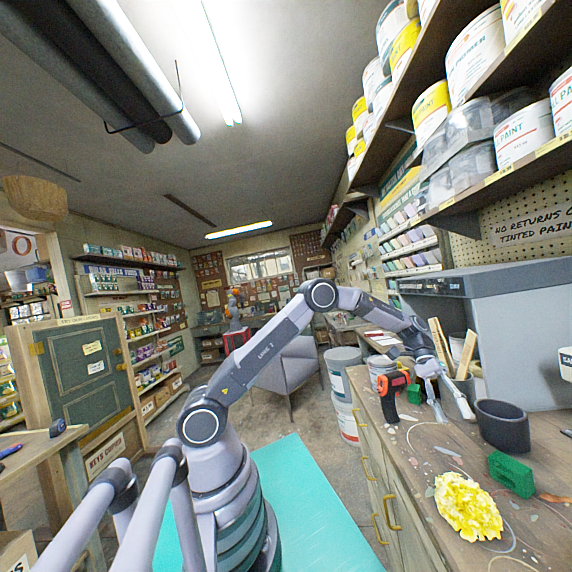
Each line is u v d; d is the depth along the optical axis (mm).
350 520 455
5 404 3048
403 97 874
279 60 1194
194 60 1118
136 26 946
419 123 822
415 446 522
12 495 1723
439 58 734
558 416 532
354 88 1460
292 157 2103
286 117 1599
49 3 682
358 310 473
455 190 651
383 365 751
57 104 1210
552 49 486
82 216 2436
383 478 670
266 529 430
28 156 1370
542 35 448
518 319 553
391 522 673
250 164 2091
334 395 1674
